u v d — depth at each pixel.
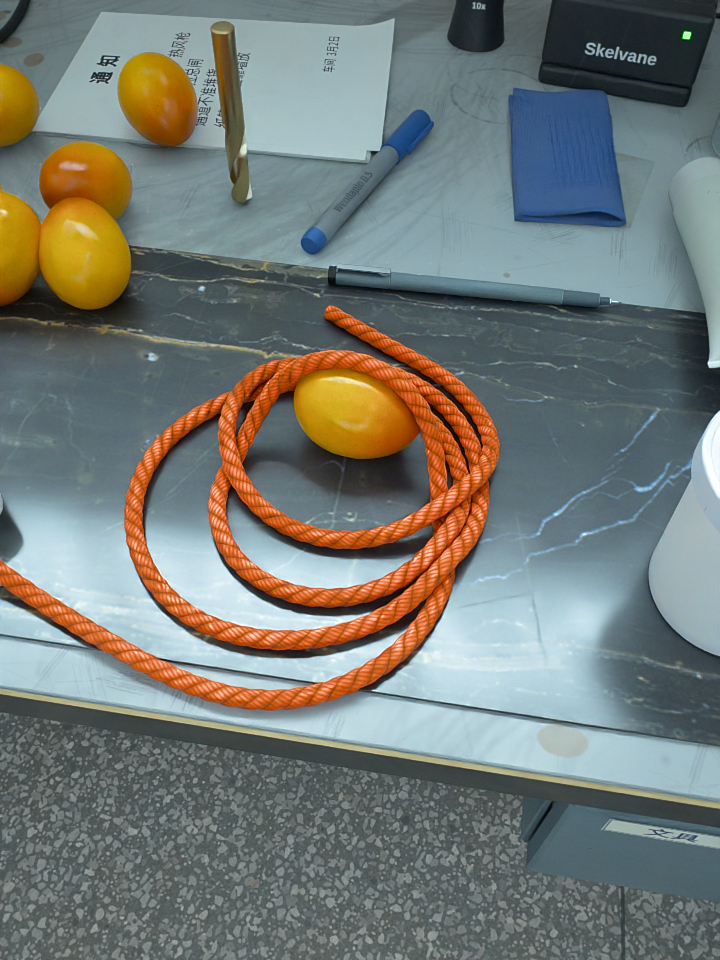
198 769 1.105
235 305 0.468
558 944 0.998
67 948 0.987
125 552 0.379
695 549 0.326
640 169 0.548
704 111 0.586
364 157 0.545
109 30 0.627
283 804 1.082
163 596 0.359
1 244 0.429
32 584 0.361
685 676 0.350
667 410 0.431
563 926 1.009
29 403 0.427
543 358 0.450
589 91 0.581
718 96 0.597
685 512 0.332
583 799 0.342
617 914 1.017
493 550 0.383
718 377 0.444
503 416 0.427
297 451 0.412
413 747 0.335
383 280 0.470
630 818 0.391
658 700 0.344
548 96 0.579
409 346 0.453
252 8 0.655
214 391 0.433
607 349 0.454
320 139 0.555
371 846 1.056
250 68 0.601
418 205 0.524
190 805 1.080
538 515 0.394
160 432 0.418
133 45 0.616
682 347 0.456
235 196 0.515
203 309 0.466
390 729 0.339
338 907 1.016
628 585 0.374
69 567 0.374
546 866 0.476
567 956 0.991
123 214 0.515
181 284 0.477
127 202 0.494
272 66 0.603
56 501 0.394
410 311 0.468
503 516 0.393
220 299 0.471
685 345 0.457
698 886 0.462
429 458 0.385
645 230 0.514
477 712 0.343
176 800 1.083
